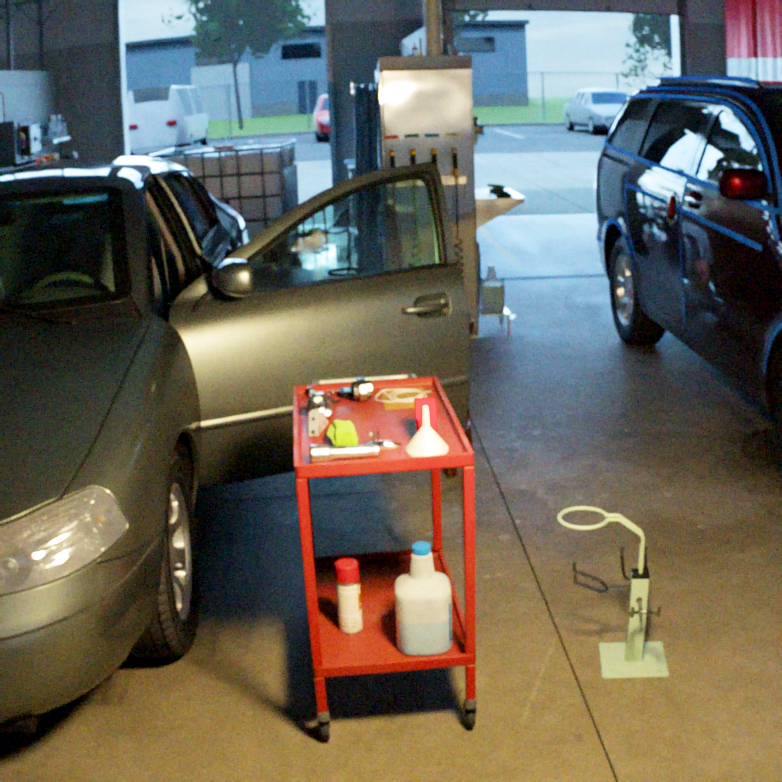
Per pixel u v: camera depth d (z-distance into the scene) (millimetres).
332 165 11867
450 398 3981
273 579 3604
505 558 3698
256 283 8923
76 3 11089
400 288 3821
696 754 2494
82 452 2554
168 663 3058
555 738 2626
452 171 6452
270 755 2600
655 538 3783
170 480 2964
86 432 2641
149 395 2927
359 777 2502
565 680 2902
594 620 3229
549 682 2897
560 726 2679
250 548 3854
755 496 4093
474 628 2573
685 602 3295
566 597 3390
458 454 2427
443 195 3976
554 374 5908
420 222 6536
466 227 6566
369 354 3773
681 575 3482
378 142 6907
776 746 2480
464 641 2701
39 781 2446
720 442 4724
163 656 2978
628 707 2740
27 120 9571
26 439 2573
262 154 8816
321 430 2686
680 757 2490
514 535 3882
